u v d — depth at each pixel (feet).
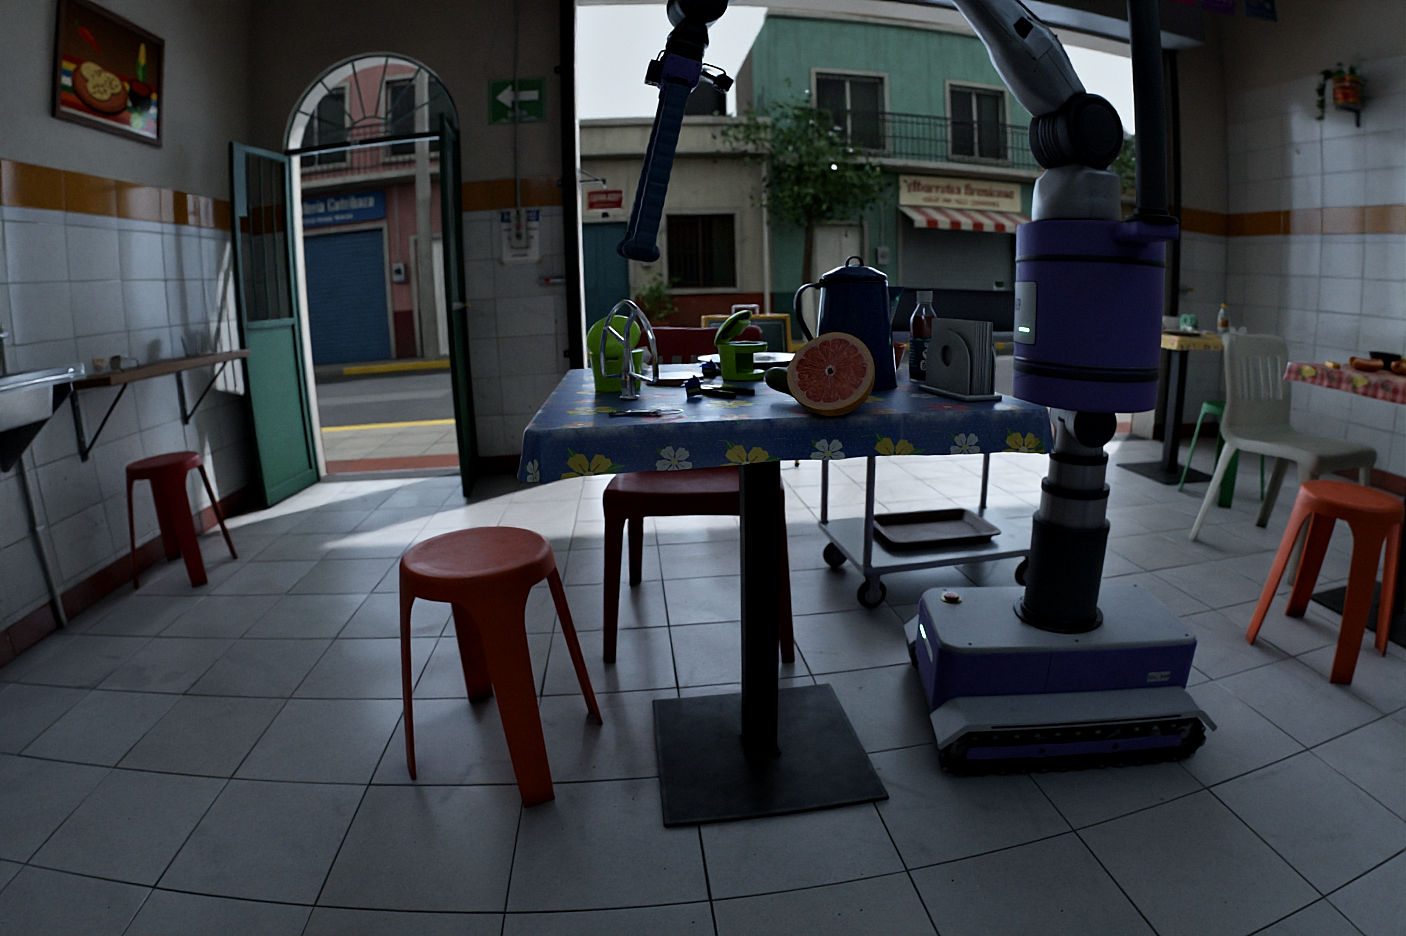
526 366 11.483
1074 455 4.081
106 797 3.423
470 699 4.988
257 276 10.462
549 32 10.181
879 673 5.330
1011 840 3.418
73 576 5.970
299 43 9.600
